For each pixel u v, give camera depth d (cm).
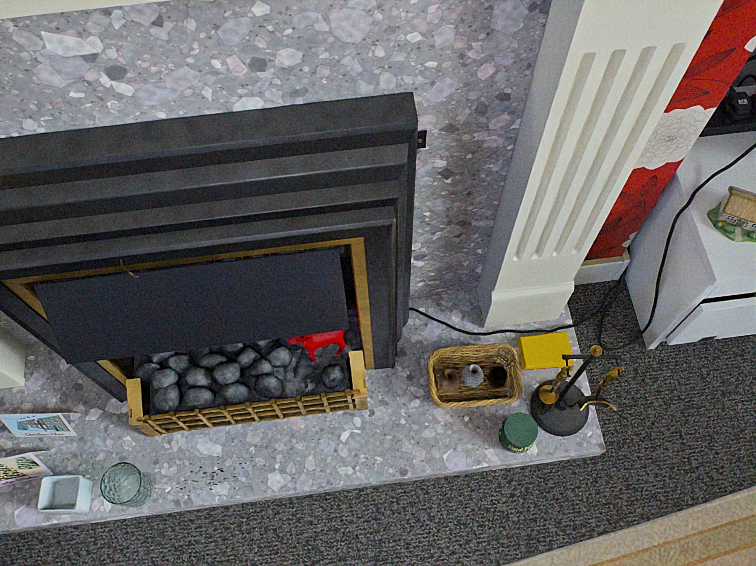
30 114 85.3
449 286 148.1
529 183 100.2
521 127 99.7
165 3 73.1
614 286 156.6
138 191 88.3
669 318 137.9
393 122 88.3
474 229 126.7
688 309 130.9
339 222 90.2
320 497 138.5
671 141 112.5
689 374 148.3
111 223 88.9
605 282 158.0
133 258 90.5
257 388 130.1
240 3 74.3
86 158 86.6
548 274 130.1
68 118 86.9
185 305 97.6
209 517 137.2
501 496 138.1
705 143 130.5
